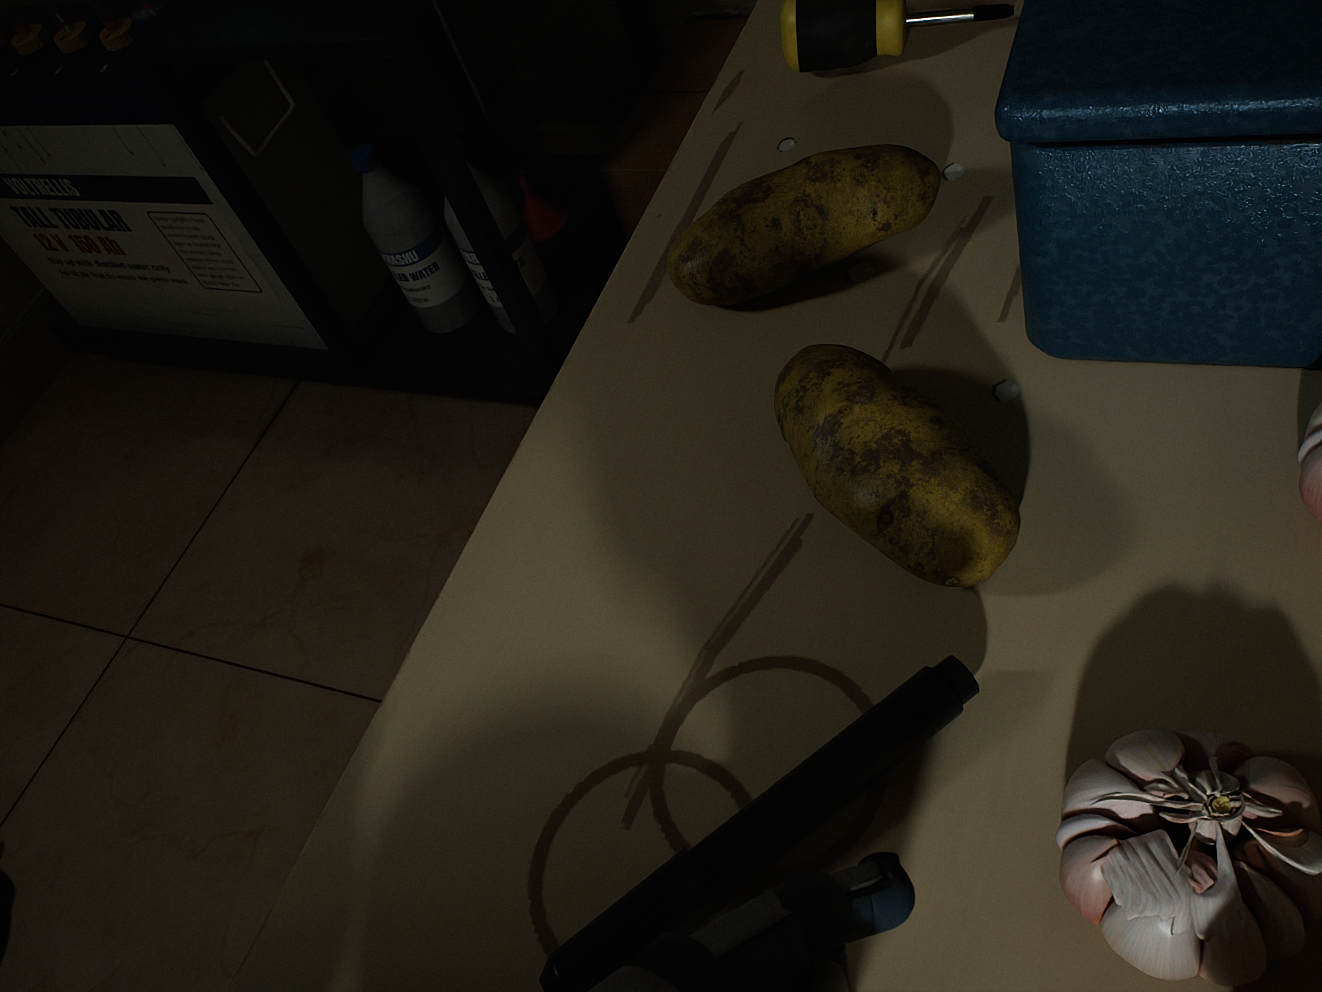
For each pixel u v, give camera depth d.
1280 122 0.304
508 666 0.392
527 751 0.371
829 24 0.505
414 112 1.162
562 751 0.367
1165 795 0.276
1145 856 0.272
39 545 1.714
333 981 0.344
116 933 1.295
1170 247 0.347
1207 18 0.323
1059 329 0.386
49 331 1.930
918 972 0.300
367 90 1.858
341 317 1.620
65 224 1.625
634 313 0.475
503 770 0.369
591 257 1.599
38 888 1.360
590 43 1.628
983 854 0.313
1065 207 0.348
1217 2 0.326
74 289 1.761
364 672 1.408
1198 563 0.343
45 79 1.445
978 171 0.466
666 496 0.415
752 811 0.320
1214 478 0.358
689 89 1.405
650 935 0.310
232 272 1.567
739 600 0.381
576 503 0.425
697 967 0.213
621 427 0.440
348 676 1.411
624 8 1.488
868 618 0.364
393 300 1.668
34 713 1.523
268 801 1.339
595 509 0.421
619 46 1.614
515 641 0.397
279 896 0.366
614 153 1.374
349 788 0.382
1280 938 0.263
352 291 1.632
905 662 0.351
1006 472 0.380
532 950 0.333
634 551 0.405
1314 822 0.276
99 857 1.361
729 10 1.506
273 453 1.685
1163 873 0.268
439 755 0.379
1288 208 0.325
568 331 1.525
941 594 0.361
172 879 1.315
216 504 1.656
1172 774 0.281
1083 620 0.343
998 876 0.308
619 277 0.490
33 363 1.913
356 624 1.455
